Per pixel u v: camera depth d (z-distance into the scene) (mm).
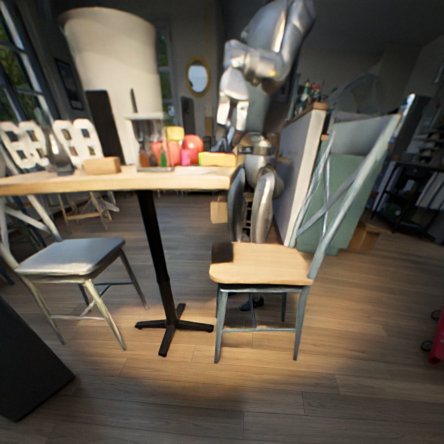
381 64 3097
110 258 868
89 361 1030
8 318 614
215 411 886
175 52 2552
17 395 754
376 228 2175
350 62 3437
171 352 1080
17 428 792
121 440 791
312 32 2883
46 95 2356
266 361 1065
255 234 945
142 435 808
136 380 966
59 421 823
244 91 448
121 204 3378
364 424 871
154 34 430
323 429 852
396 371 1072
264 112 636
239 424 855
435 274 2001
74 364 1015
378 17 2384
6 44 1835
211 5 2214
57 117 2575
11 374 701
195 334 1169
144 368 1011
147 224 702
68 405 871
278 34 488
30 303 1361
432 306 1552
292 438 825
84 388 928
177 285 1504
